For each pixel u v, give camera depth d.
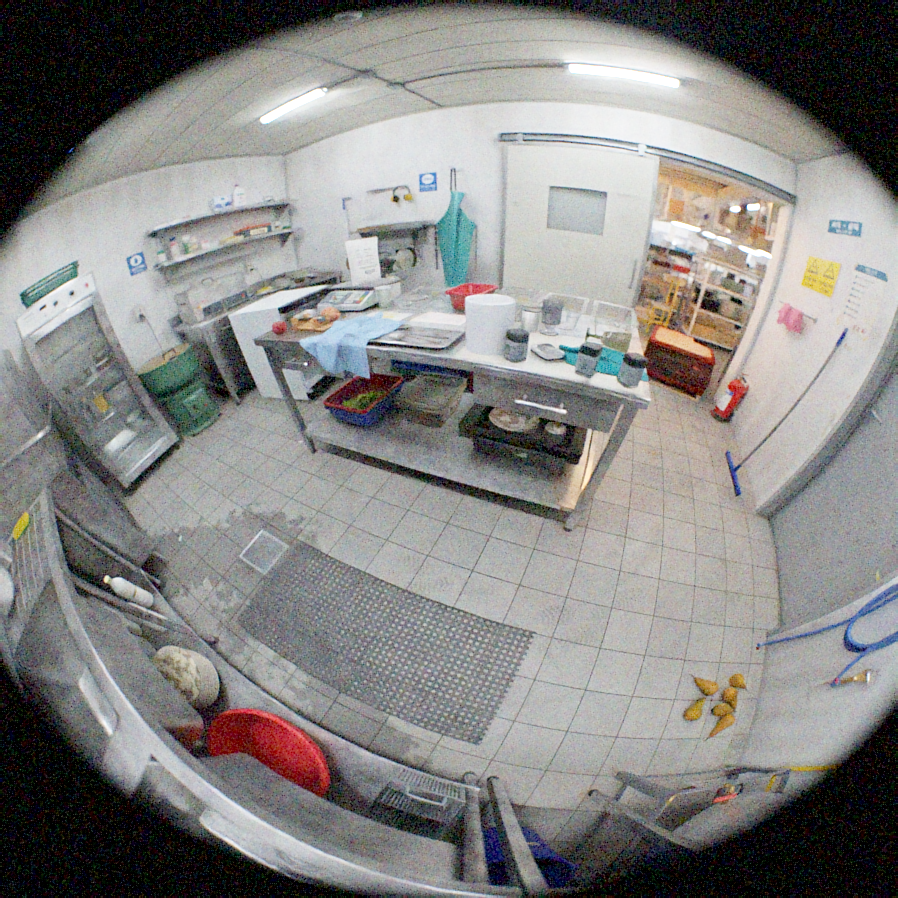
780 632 0.712
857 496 0.623
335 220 2.152
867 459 0.594
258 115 0.606
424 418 1.684
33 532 0.300
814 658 0.427
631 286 1.786
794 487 1.095
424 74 0.534
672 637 0.915
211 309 1.698
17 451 0.294
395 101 0.881
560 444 1.447
